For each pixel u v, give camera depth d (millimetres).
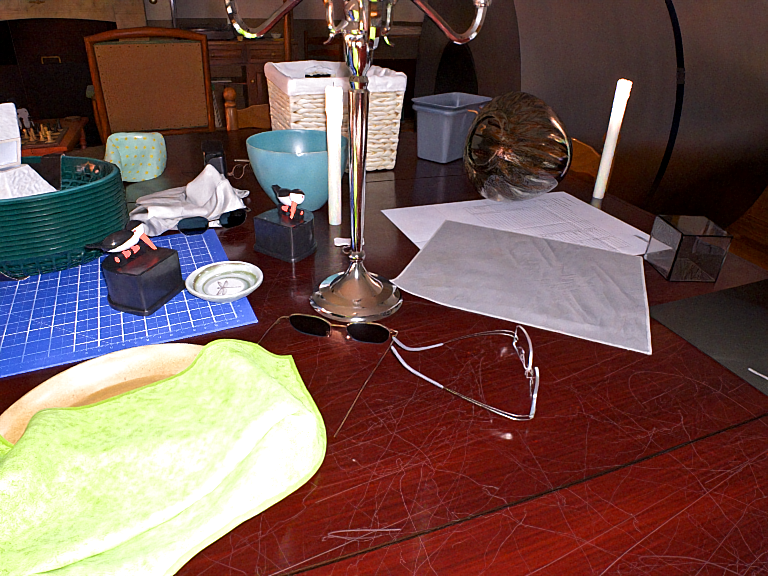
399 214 931
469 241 834
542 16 1681
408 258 775
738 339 607
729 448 454
